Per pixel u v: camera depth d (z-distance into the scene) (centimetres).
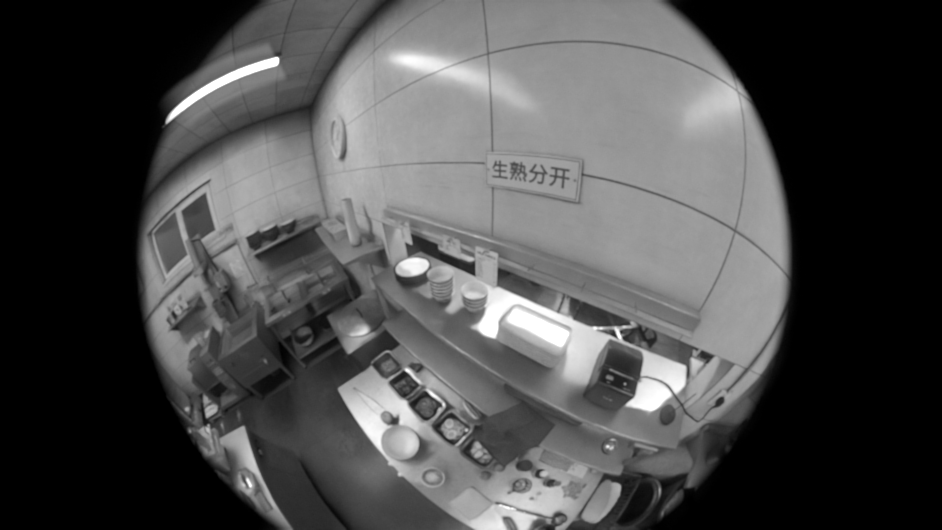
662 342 164.6
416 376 106.0
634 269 33.0
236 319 121.7
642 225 28.8
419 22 33.5
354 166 101.9
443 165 57.5
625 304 36.8
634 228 30.3
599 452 43.6
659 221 25.8
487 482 51.2
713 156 11.6
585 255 40.4
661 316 28.1
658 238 27.0
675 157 18.6
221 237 103.3
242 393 94.4
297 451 79.7
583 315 235.8
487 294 78.8
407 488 80.0
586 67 21.4
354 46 56.4
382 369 106.7
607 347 47.6
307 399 136.2
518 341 60.4
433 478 51.5
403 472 54.7
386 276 107.0
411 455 61.7
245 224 128.5
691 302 23.6
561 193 38.2
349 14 31.5
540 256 45.9
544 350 54.0
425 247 147.9
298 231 166.6
